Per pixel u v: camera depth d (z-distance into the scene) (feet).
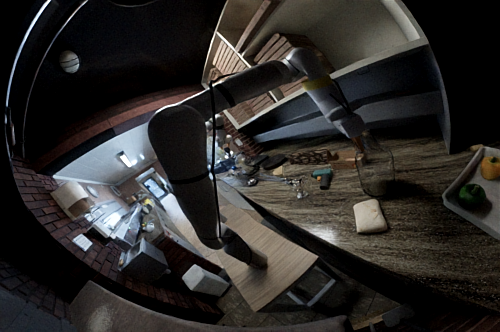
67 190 1.334
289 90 2.332
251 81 0.657
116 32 0.720
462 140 0.641
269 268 1.423
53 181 1.261
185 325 0.196
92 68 1.011
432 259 0.314
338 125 0.947
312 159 2.621
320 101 0.883
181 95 3.840
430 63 0.500
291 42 1.487
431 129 1.215
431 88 0.729
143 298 1.147
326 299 1.672
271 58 1.953
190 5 0.947
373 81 1.722
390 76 1.390
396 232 0.701
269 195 2.463
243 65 2.463
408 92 1.045
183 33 1.660
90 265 0.863
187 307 1.589
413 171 1.037
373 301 1.079
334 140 3.163
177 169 0.618
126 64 1.578
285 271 1.281
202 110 0.742
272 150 5.391
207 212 0.877
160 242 2.996
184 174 0.651
